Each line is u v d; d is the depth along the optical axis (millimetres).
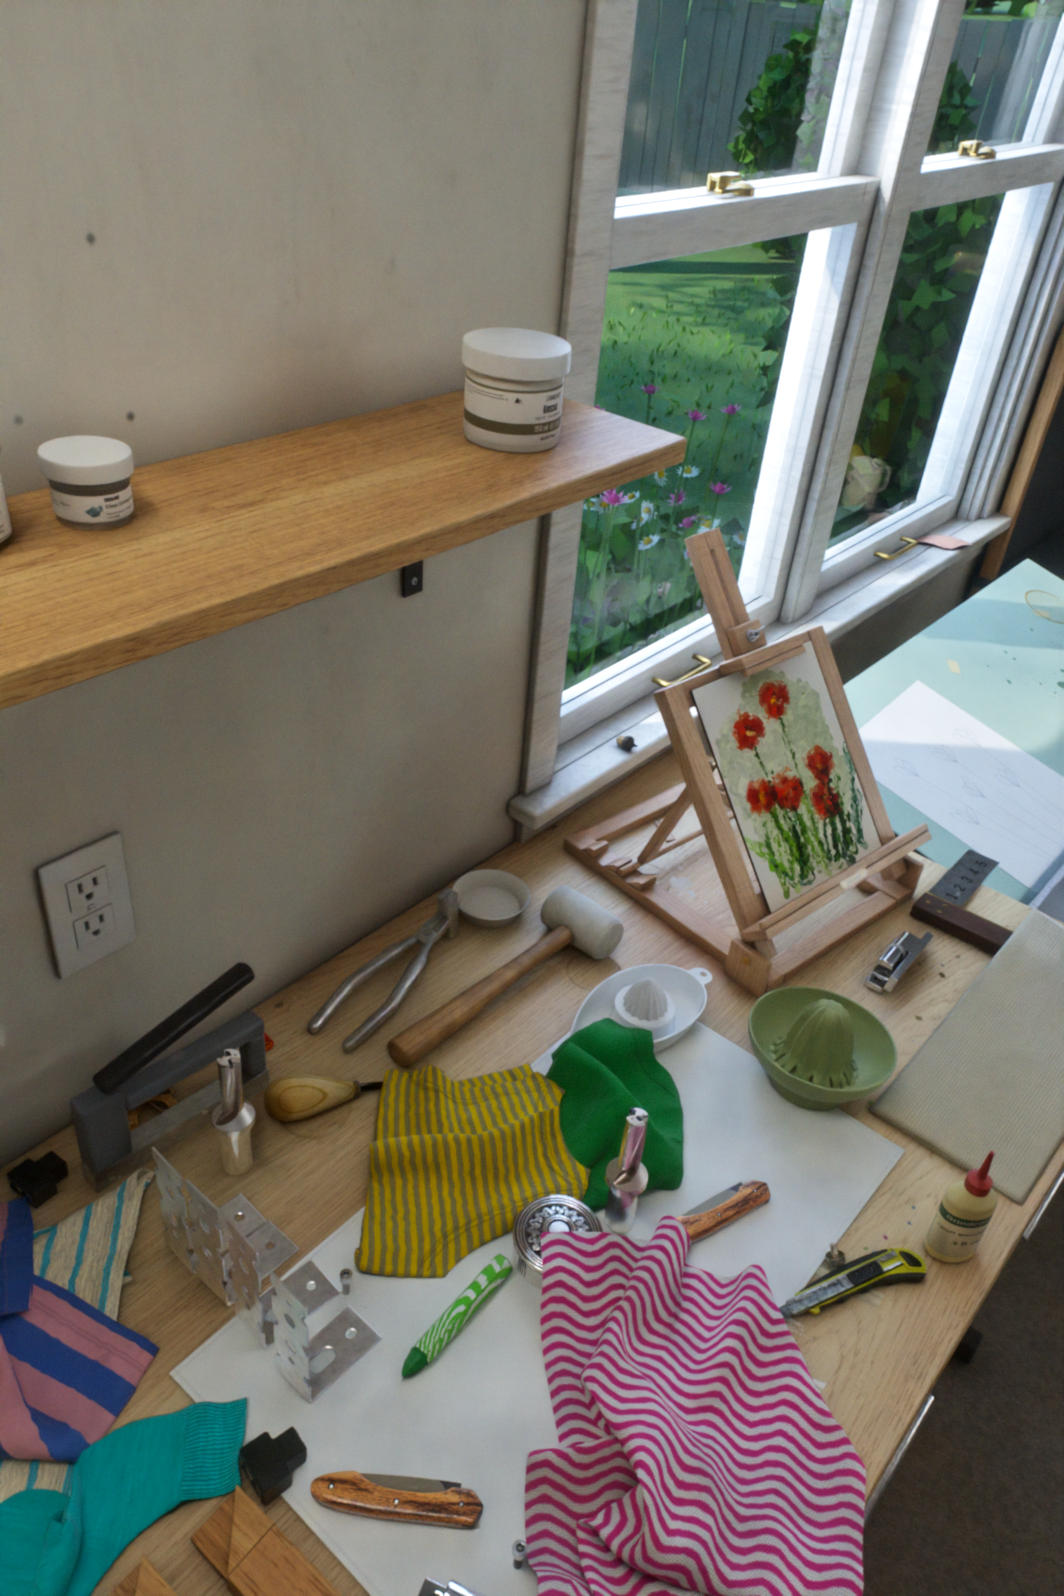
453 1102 1097
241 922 1120
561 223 1052
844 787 1354
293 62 795
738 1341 915
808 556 1796
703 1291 970
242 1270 868
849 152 1506
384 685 1131
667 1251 958
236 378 860
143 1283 941
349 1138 1067
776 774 1293
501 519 838
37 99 687
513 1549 784
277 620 988
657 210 1208
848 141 1493
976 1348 1896
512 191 991
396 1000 1182
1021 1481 1790
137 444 821
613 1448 833
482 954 1277
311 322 889
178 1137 1046
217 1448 840
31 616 639
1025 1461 1814
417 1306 939
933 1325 969
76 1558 771
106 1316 910
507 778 1377
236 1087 978
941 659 1901
